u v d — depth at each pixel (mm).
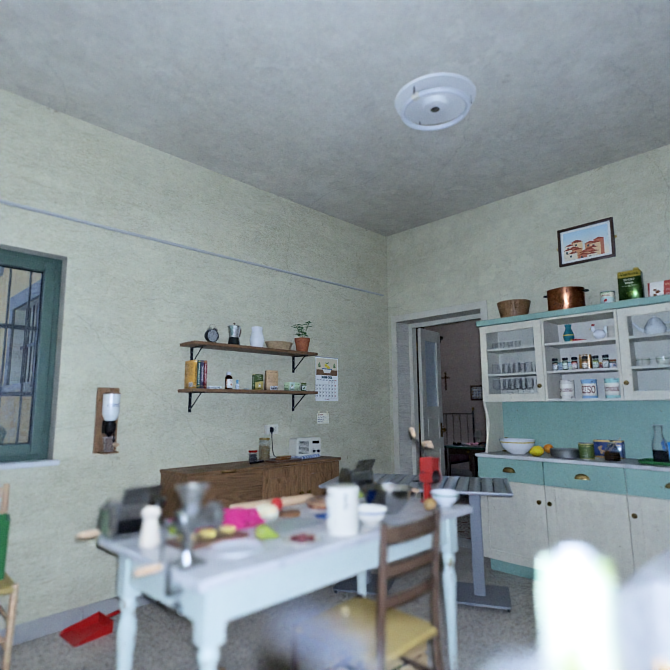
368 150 3745
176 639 2823
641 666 1013
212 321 3903
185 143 3641
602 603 651
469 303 4764
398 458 5191
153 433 3480
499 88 3051
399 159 3884
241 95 3093
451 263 4965
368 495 2251
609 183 3998
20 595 2860
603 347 3892
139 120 3360
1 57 2794
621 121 3429
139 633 2908
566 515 3565
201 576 1456
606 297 3743
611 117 3379
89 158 3371
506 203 4606
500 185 4357
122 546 1791
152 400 3498
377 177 4179
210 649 1486
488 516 3966
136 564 1847
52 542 2991
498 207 4660
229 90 3046
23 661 2634
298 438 4148
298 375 4474
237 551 1674
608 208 3984
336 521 1901
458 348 9718
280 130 3473
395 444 5235
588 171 4120
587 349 3972
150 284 3575
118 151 3517
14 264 3061
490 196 4579
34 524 2936
